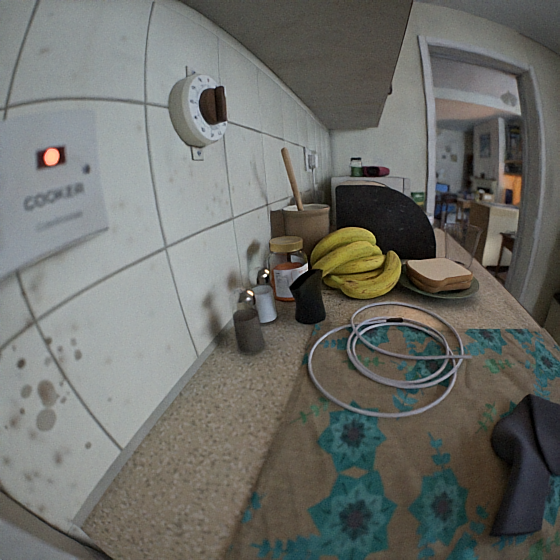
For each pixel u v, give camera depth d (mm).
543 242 1236
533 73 740
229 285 379
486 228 2393
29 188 75
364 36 313
